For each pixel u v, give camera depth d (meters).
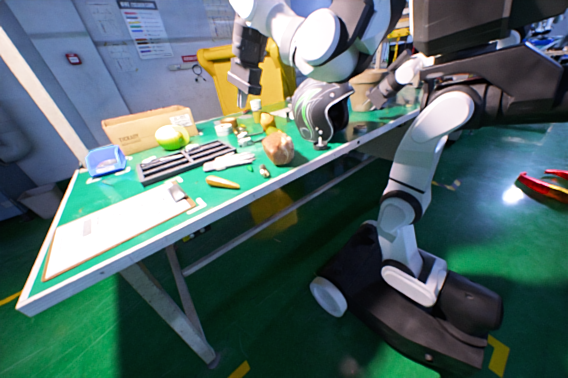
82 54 2.070
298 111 0.815
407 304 0.855
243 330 0.989
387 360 0.837
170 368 0.892
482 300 0.677
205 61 1.879
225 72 2.018
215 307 1.099
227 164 0.737
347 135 0.905
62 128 0.800
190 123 1.130
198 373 0.867
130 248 0.446
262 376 0.836
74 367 0.934
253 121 1.314
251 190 0.596
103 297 1.223
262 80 1.979
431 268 0.884
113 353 0.965
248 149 0.889
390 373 0.803
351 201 1.752
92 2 2.149
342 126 0.923
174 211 0.540
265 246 1.426
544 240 1.231
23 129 2.170
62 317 1.143
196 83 3.039
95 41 2.263
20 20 1.777
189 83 2.982
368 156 2.456
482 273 1.101
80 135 2.461
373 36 0.308
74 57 2.014
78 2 2.093
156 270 1.351
